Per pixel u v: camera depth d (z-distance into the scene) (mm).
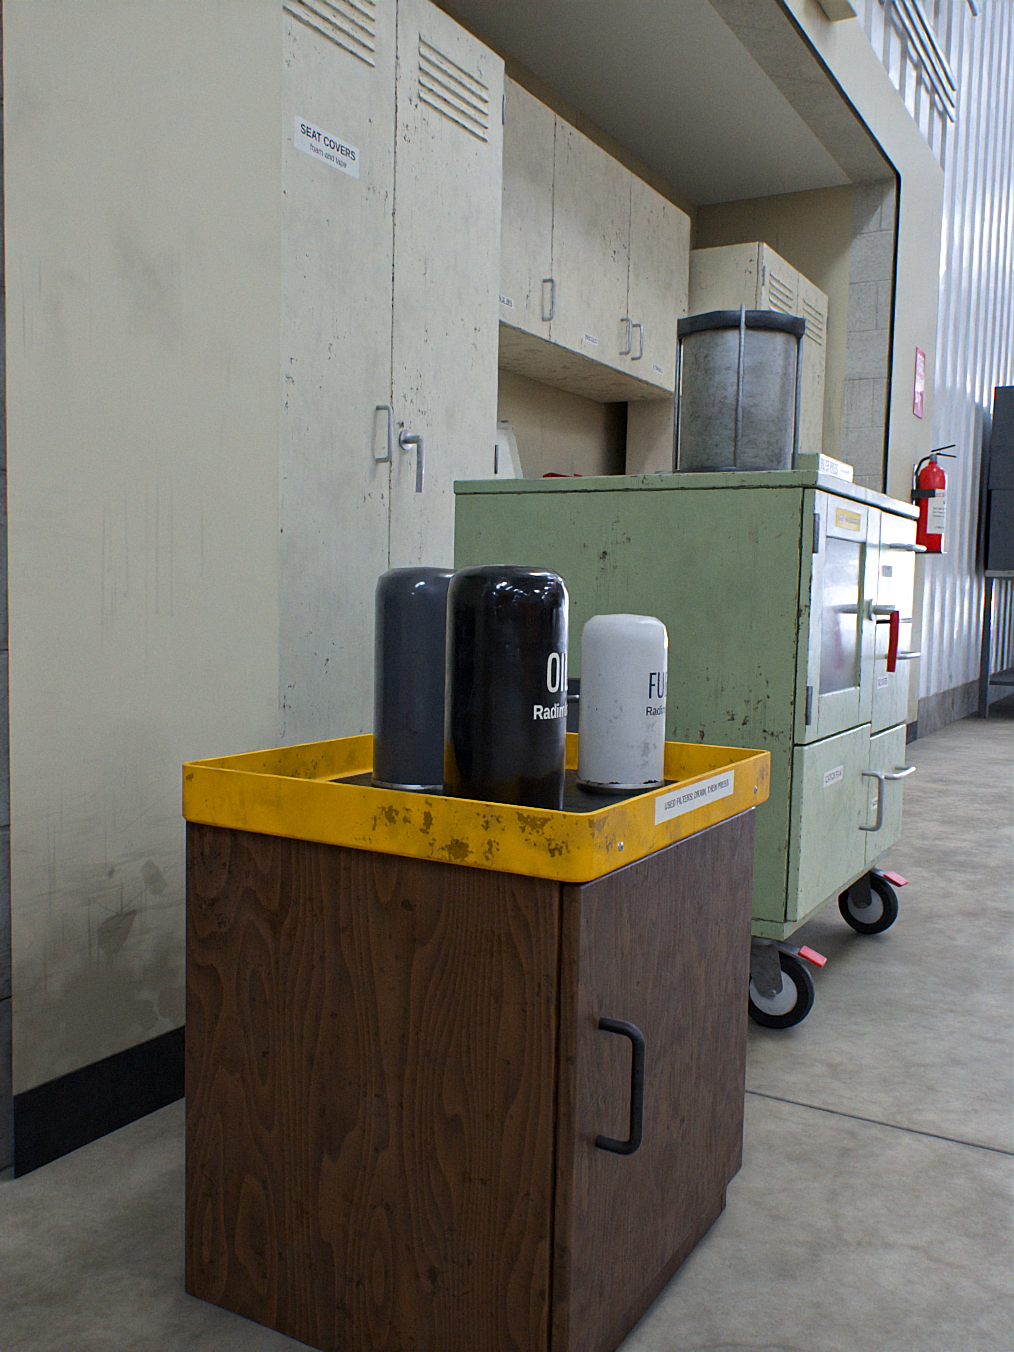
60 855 1404
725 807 1171
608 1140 971
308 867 1051
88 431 1403
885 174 4905
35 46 1310
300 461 2302
